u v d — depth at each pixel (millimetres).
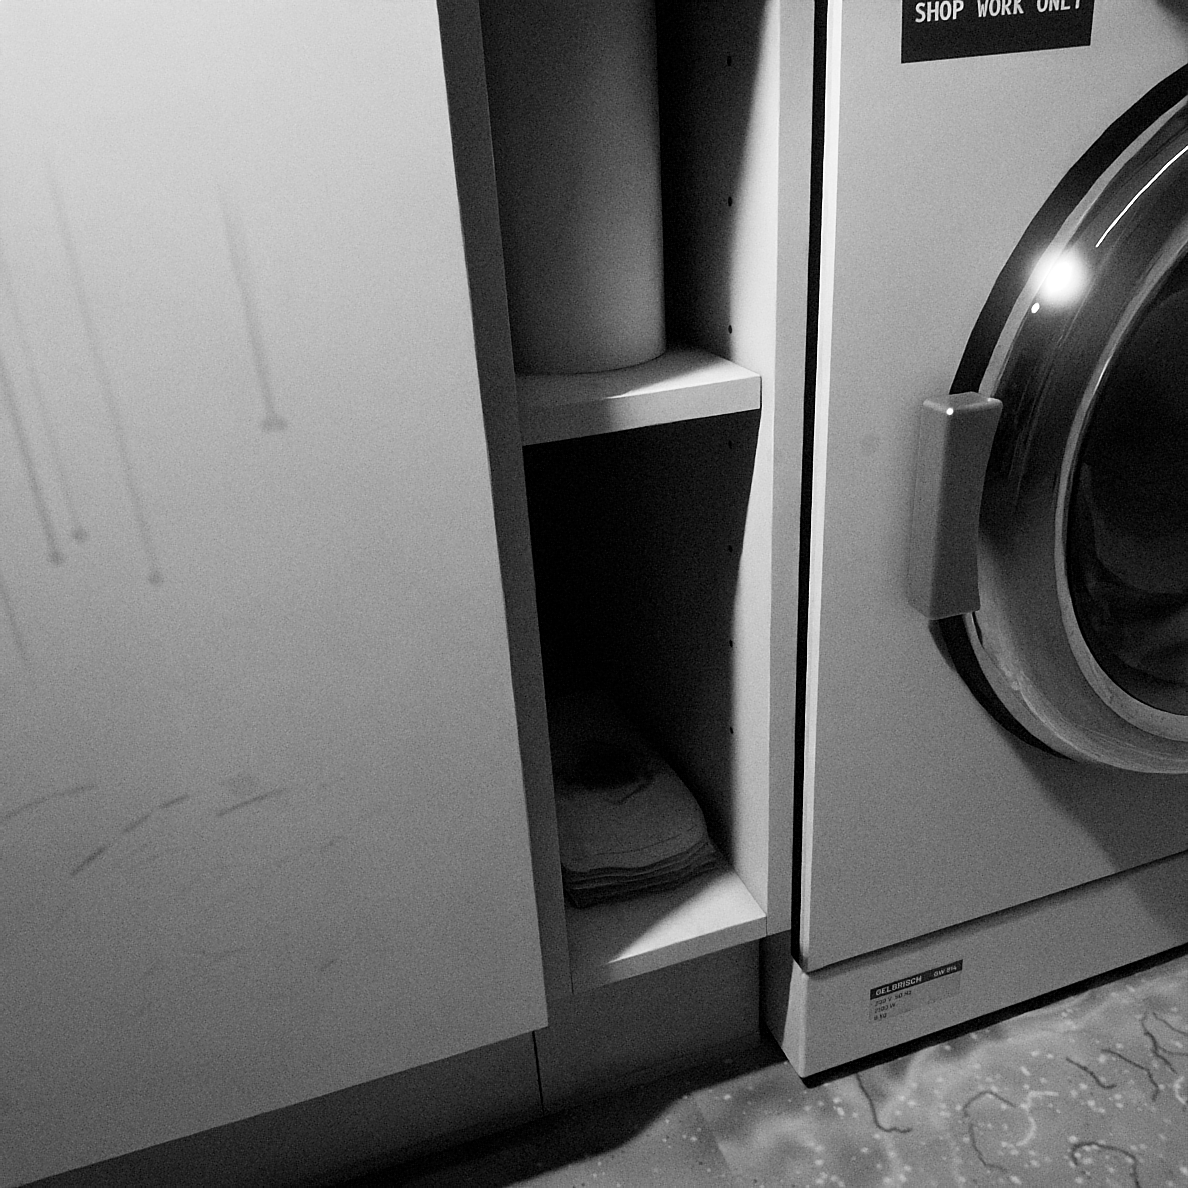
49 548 441
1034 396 534
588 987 666
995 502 558
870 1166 712
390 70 412
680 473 685
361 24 402
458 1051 625
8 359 408
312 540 475
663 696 808
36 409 419
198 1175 684
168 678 479
